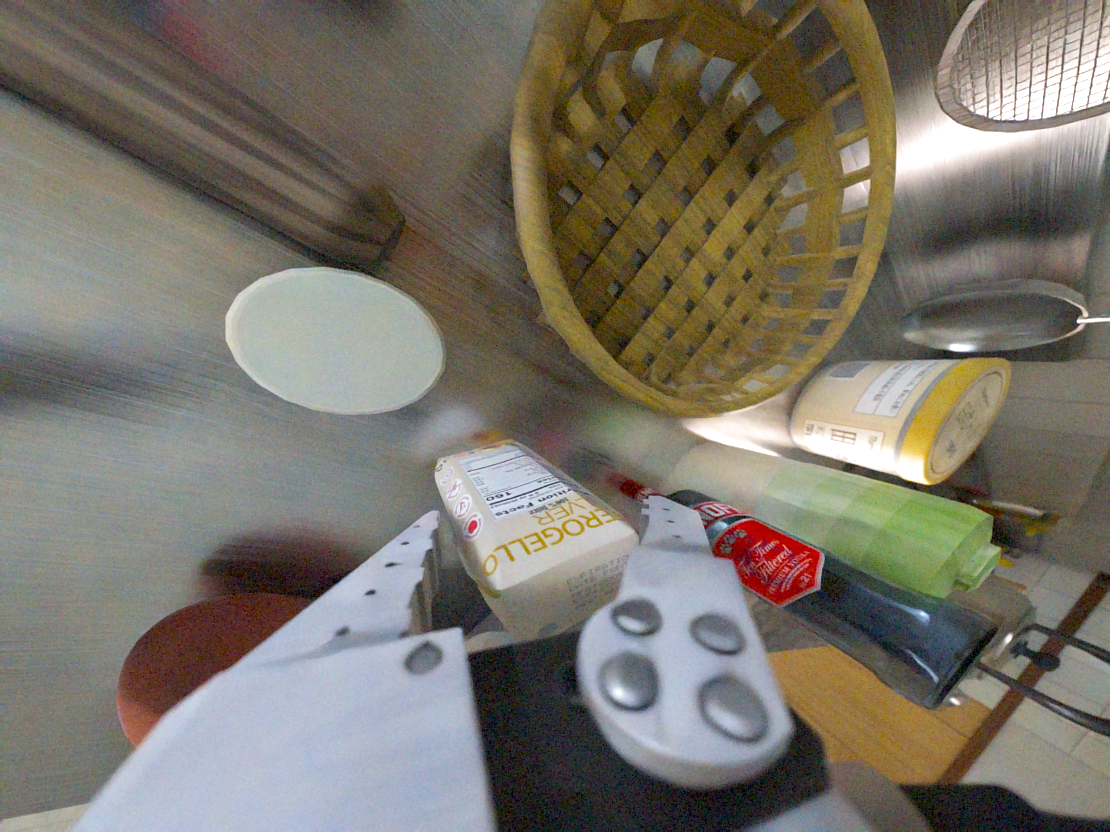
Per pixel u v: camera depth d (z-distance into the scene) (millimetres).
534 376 167
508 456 140
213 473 123
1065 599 1046
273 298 97
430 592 80
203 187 88
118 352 102
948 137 185
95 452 107
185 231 100
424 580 69
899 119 186
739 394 193
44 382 98
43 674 121
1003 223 215
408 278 129
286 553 144
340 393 112
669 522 93
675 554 60
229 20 90
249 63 94
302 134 86
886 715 1174
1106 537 715
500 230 138
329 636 51
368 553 161
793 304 215
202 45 90
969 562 137
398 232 106
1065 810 890
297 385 106
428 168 120
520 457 137
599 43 108
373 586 64
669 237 170
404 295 112
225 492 127
